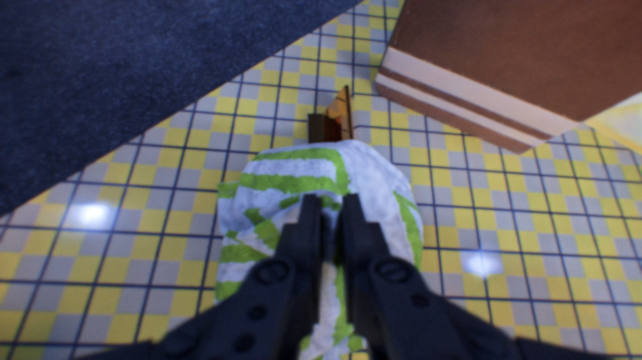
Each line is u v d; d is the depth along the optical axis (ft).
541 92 0.666
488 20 0.571
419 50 0.703
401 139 0.876
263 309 0.172
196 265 0.685
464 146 0.891
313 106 0.887
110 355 0.171
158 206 0.726
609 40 0.514
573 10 0.497
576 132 0.958
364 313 0.217
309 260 0.229
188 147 0.794
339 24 1.028
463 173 0.855
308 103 0.889
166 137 0.798
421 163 0.852
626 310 0.754
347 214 0.290
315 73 0.935
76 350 0.600
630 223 0.852
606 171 0.912
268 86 0.897
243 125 0.837
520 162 0.891
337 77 0.938
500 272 0.756
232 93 0.873
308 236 0.241
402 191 0.739
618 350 0.714
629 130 0.948
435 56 0.700
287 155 0.590
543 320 0.722
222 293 0.553
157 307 0.644
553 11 0.510
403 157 0.854
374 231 0.296
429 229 0.779
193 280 0.672
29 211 0.690
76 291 0.639
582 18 0.501
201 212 0.732
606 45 0.523
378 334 0.211
